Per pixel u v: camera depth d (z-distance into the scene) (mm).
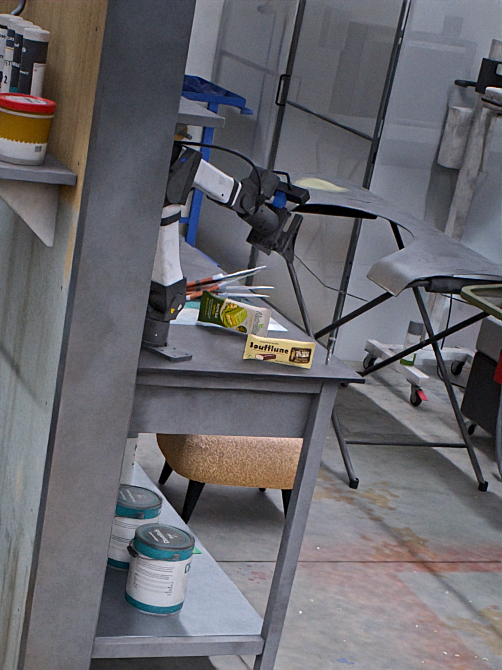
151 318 3200
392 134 6283
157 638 3518
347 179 6207
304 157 6999
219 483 4576
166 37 2653
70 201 2866
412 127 6292
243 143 7613
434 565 4704
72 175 2813
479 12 6147
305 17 6979
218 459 4529
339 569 4551
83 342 2884
